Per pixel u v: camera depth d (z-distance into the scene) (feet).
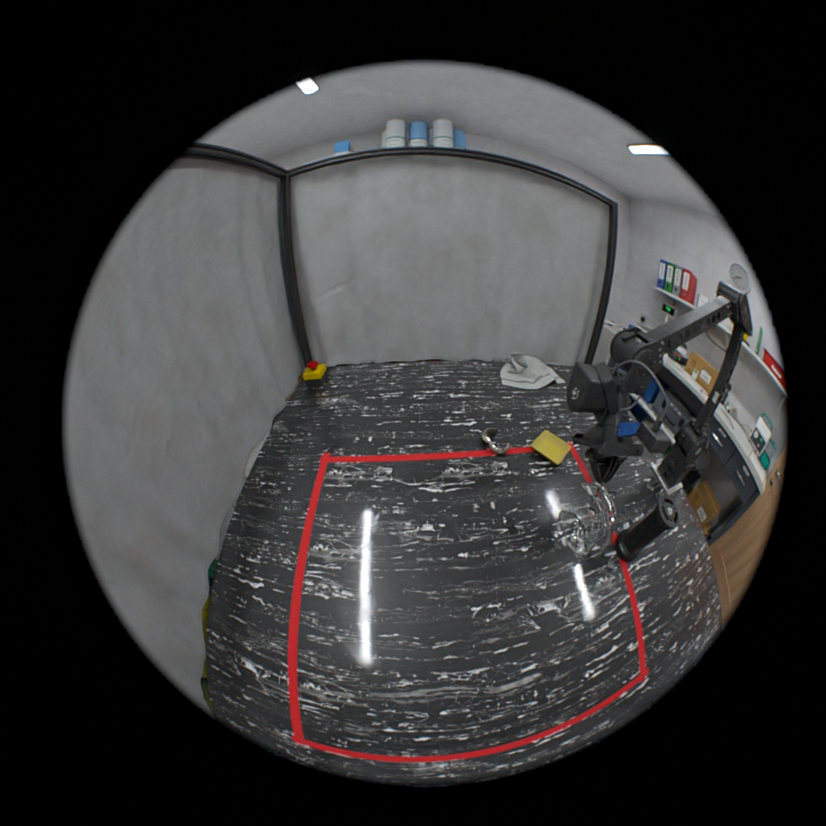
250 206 0.973
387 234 1.928
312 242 1.857
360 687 0.556
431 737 0.298
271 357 2.035
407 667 0.679
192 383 0.991
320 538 1.234
